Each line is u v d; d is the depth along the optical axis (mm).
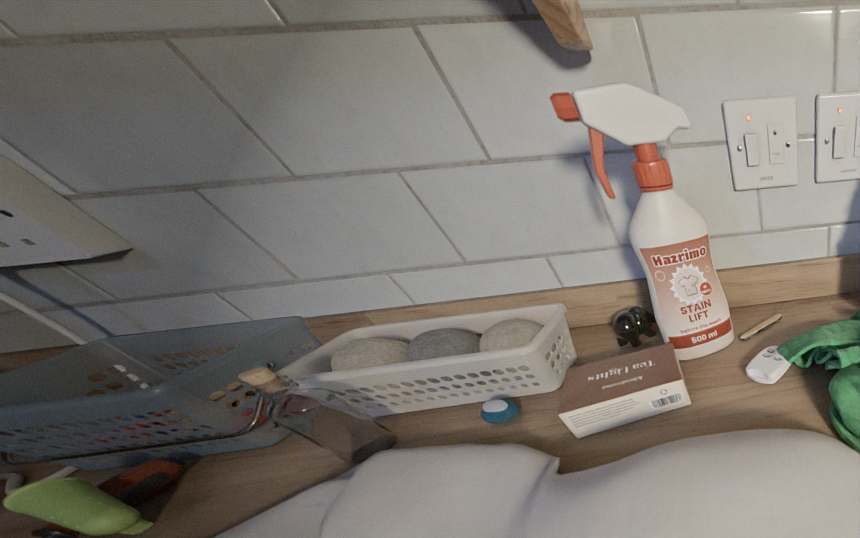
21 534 269
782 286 497
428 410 361
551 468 243
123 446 316
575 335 471
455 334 349
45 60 270
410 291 431
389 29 288
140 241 355
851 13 327
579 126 350
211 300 401
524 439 319
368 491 238
